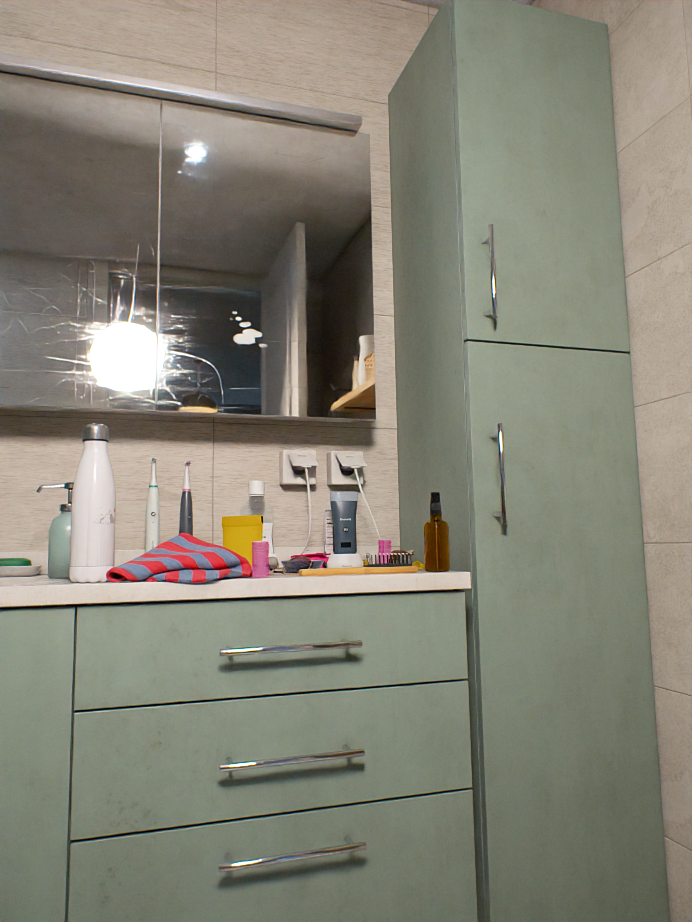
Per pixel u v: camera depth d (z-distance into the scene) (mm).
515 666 1394
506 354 1479
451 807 1246
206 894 1108
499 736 1365
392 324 1852
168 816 1105
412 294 1737
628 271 1598
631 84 1603
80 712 1088
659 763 1474
